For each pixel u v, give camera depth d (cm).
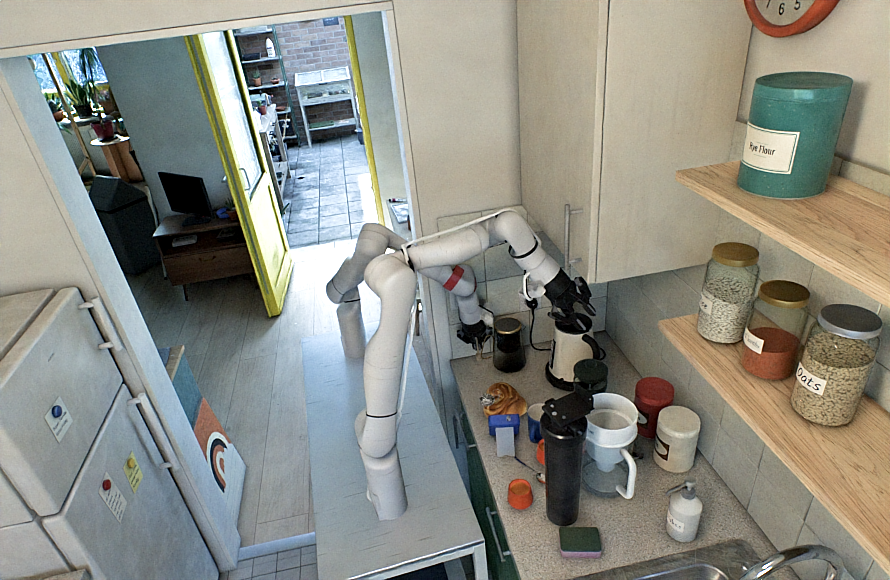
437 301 195.1
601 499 149.8
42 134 152.5
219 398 345.7
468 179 175.1
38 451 136.1
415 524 150.5
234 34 739.1
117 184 474.8
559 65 129.1
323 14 145.7
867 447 89.3
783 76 90.2
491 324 203.0
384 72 432.2
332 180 679.7
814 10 93.1
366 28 415.0
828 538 115.2
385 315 120.3
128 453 179.4
